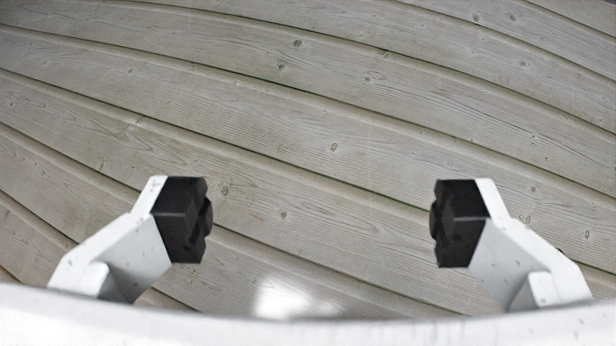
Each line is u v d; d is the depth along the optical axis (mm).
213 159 443
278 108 459
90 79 511
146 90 490
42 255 420
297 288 385
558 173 399
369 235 397
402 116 441
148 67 504
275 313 378
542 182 398
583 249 365
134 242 83
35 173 465
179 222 87
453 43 473
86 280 68
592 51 455
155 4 552
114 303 57
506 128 425
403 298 372
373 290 377
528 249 72
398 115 442
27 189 457
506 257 78
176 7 542
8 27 600
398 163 422
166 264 94
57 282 67
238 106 465
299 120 451
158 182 95
